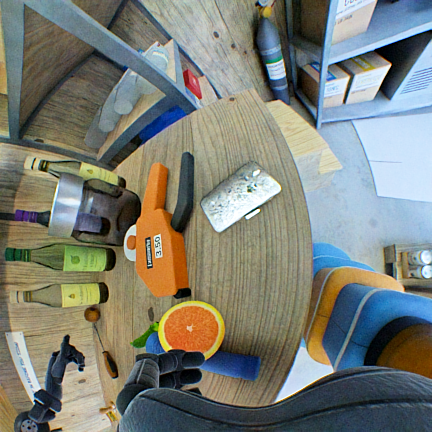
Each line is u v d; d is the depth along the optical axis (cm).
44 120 28.4
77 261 29.0
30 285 36.3
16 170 27.8
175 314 17.8
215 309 16.9
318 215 52.6
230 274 16.5
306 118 37.9
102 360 45.5
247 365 11.7
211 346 13.9
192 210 20.6
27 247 35.4
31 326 35.4
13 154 24.8
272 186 11.8
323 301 20.5
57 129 34.1
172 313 17.9
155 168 22.4
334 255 38.4
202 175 19.2
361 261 31.9
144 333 26.4
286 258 11.9
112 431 52.0
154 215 21.5
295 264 11.2
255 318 14.0
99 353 47.2
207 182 18.7
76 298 32.1
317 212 52.9
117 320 35.7
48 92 21.8
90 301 35.2
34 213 25.7
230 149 15.6
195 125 19.5
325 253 42.1
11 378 24.8
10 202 29.0
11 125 15.3
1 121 15.3
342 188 36.3
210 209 17.4
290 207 11.3
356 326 8.2
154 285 21.0
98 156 47.2
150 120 28.7
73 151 40.7
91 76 32.5
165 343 15.3
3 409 13.9
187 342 14.9
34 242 37.1
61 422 33.2
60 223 19.7
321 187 47.2
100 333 44.9
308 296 10.0
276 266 12.7
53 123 31.8
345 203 36.9
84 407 44.2
